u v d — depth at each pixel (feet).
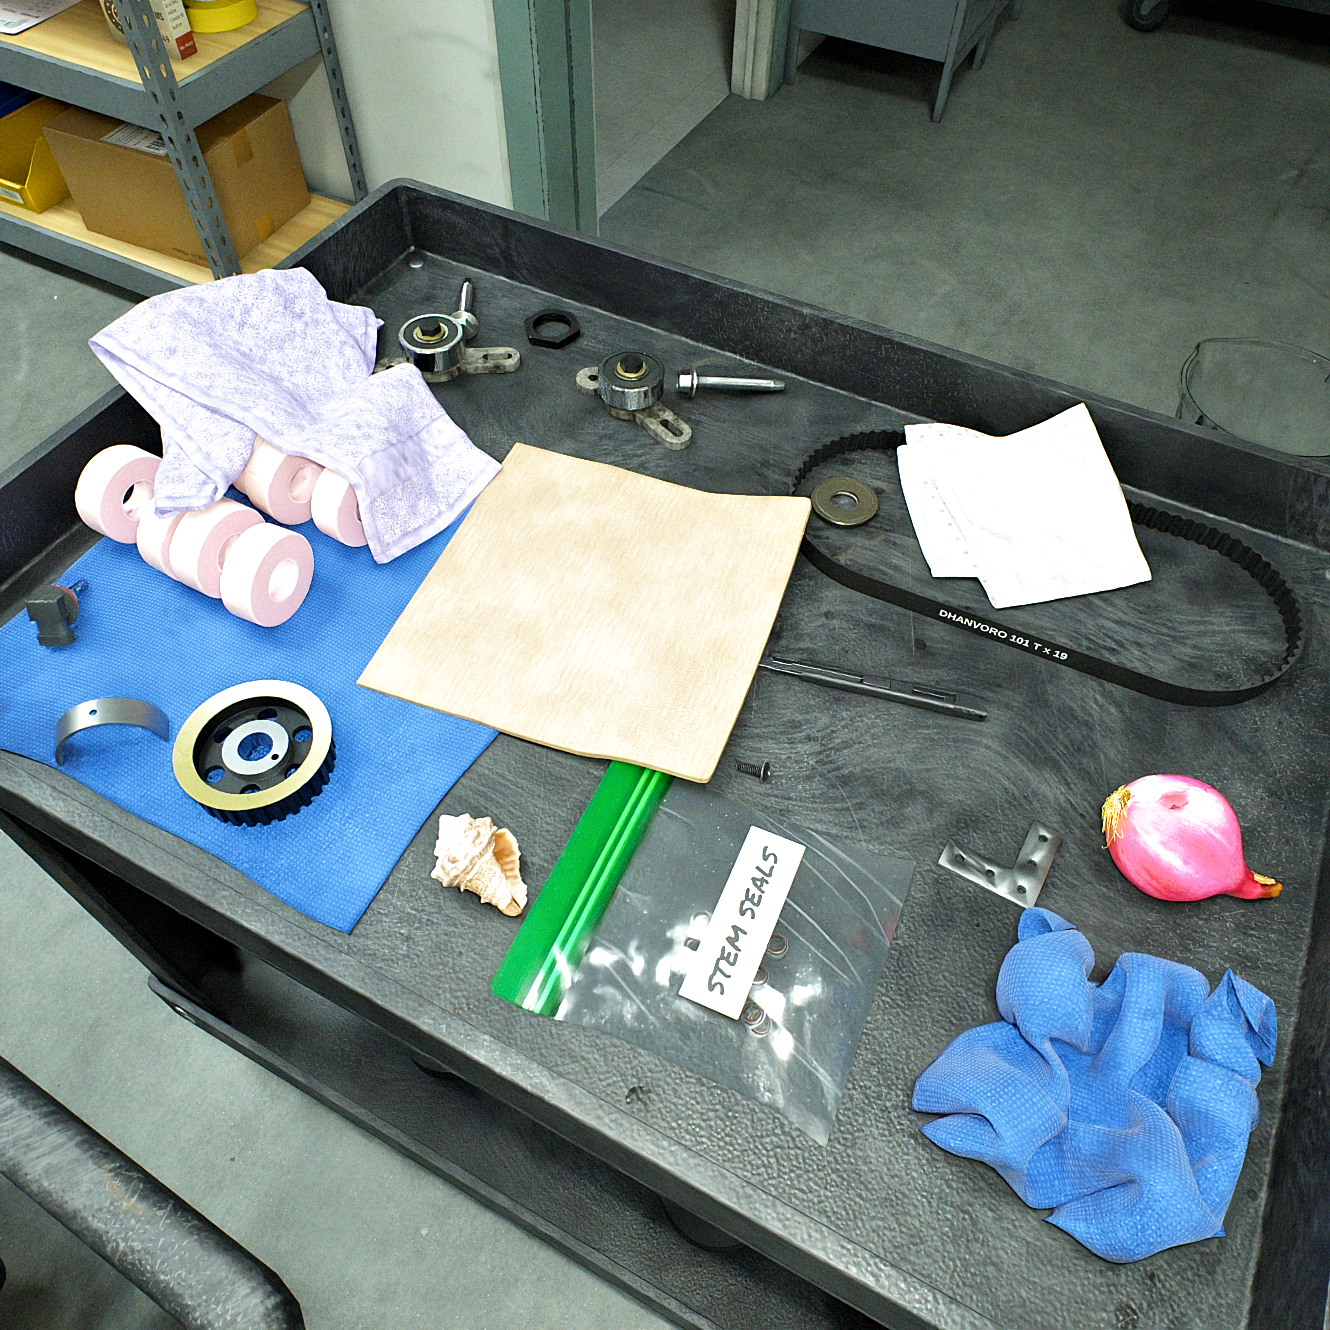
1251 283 7.776
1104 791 2.219
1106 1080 1.795
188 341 2.600
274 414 2.493
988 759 2.262
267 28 6.245
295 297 2.859
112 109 5.988
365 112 6.964
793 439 2.872
